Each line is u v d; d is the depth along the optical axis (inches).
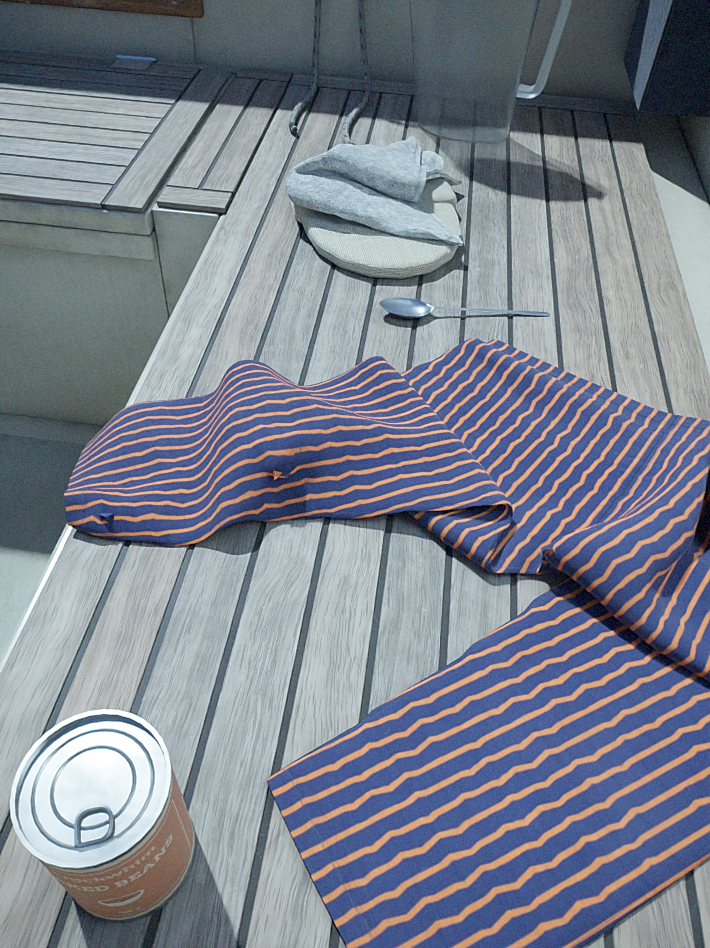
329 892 17.13
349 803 18.46
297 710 20.25
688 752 19.64
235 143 42.94
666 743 19.79
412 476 24.86
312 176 35.64
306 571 23.29
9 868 17.43
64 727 15.36
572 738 19.79
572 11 46.67
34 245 40.05
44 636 21.48
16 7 50.80
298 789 18.65
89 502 23.76
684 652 20.92
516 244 36.62
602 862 17.78
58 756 15.03
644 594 21.50
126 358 46.01
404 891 17.20
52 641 21.38
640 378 30.10
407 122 45.76
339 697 20.54
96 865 13.63
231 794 18.72
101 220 38.36
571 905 17.14
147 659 21.13
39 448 49.05
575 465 26.48
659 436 27.26
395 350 30.77
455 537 23.53
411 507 24.14
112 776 14.80
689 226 38.95
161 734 19.68
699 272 36.04
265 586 22.87
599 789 18.92
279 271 34.35
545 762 19.34
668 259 36.18
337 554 23.77
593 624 22.15
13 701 20.15
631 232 37.87
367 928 16.67
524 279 34.59
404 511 25.05
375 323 31.95
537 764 19.29
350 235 35.13
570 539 22.39
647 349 31.38
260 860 17.78
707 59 40.09
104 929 16.68
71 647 21.27
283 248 35.66
